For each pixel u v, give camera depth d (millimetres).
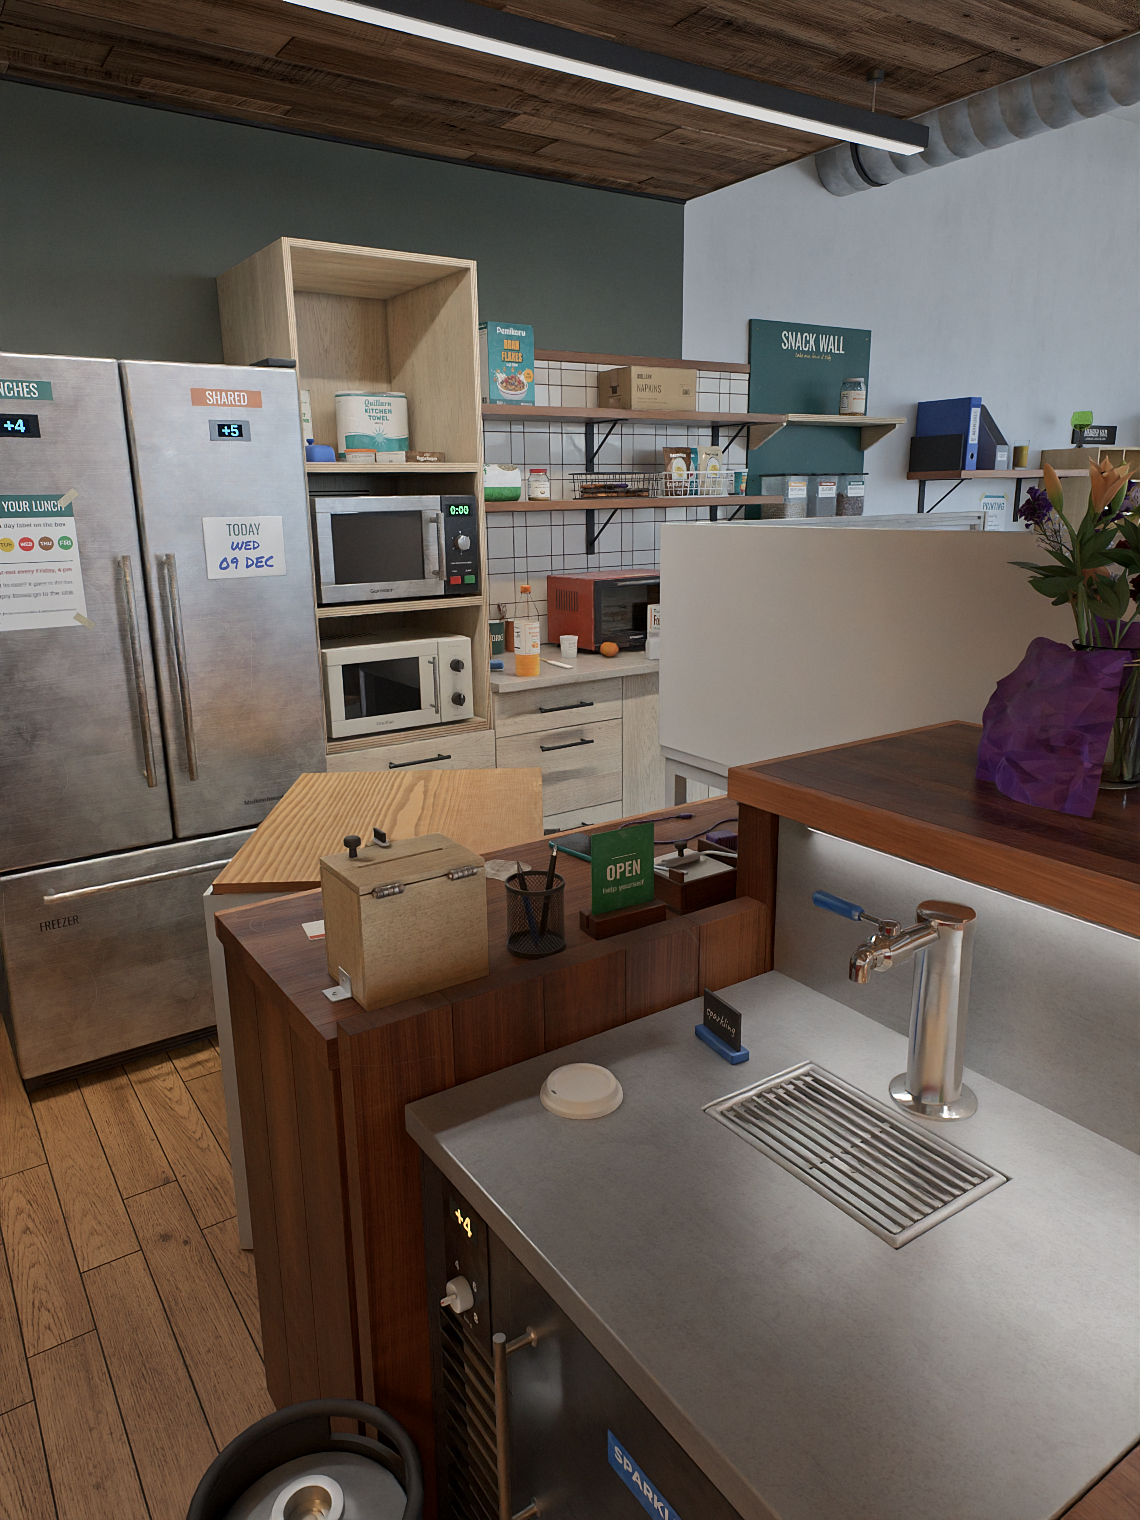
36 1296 1968
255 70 2682
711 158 3444
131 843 2581
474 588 3099
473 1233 1080
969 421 4667
